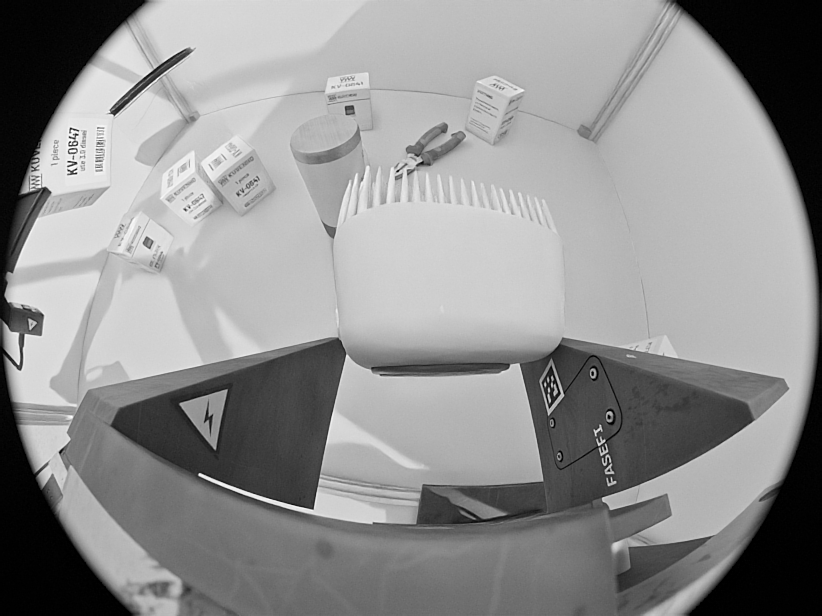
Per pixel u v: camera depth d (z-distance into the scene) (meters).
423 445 0.305
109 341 0.306
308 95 0.496
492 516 0.256
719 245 0.195
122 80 0.183
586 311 0.363
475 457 0.302
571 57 0.312
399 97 0.492
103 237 0.331
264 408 0.054
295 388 0.070
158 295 0.339
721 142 0.140
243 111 0.486
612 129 0.418
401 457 0.300
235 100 0.481
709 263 0.219
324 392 0.090
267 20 0.267
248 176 0.332
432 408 0.318
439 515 0.257
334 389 0.100
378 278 0.053
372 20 0.311
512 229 0.056
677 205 0.275
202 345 0.322
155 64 0.240
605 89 0.353
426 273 0.052
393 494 0.268
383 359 0.057
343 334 0.063
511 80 0.425
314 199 0.240
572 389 0.058
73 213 0.216
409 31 0.338
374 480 0.290
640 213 0.380
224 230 0.376
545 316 0.057
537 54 0.336
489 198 0.409
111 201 0.327
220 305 0.341
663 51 0.162
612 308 0.367
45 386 0.159
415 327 0.051
